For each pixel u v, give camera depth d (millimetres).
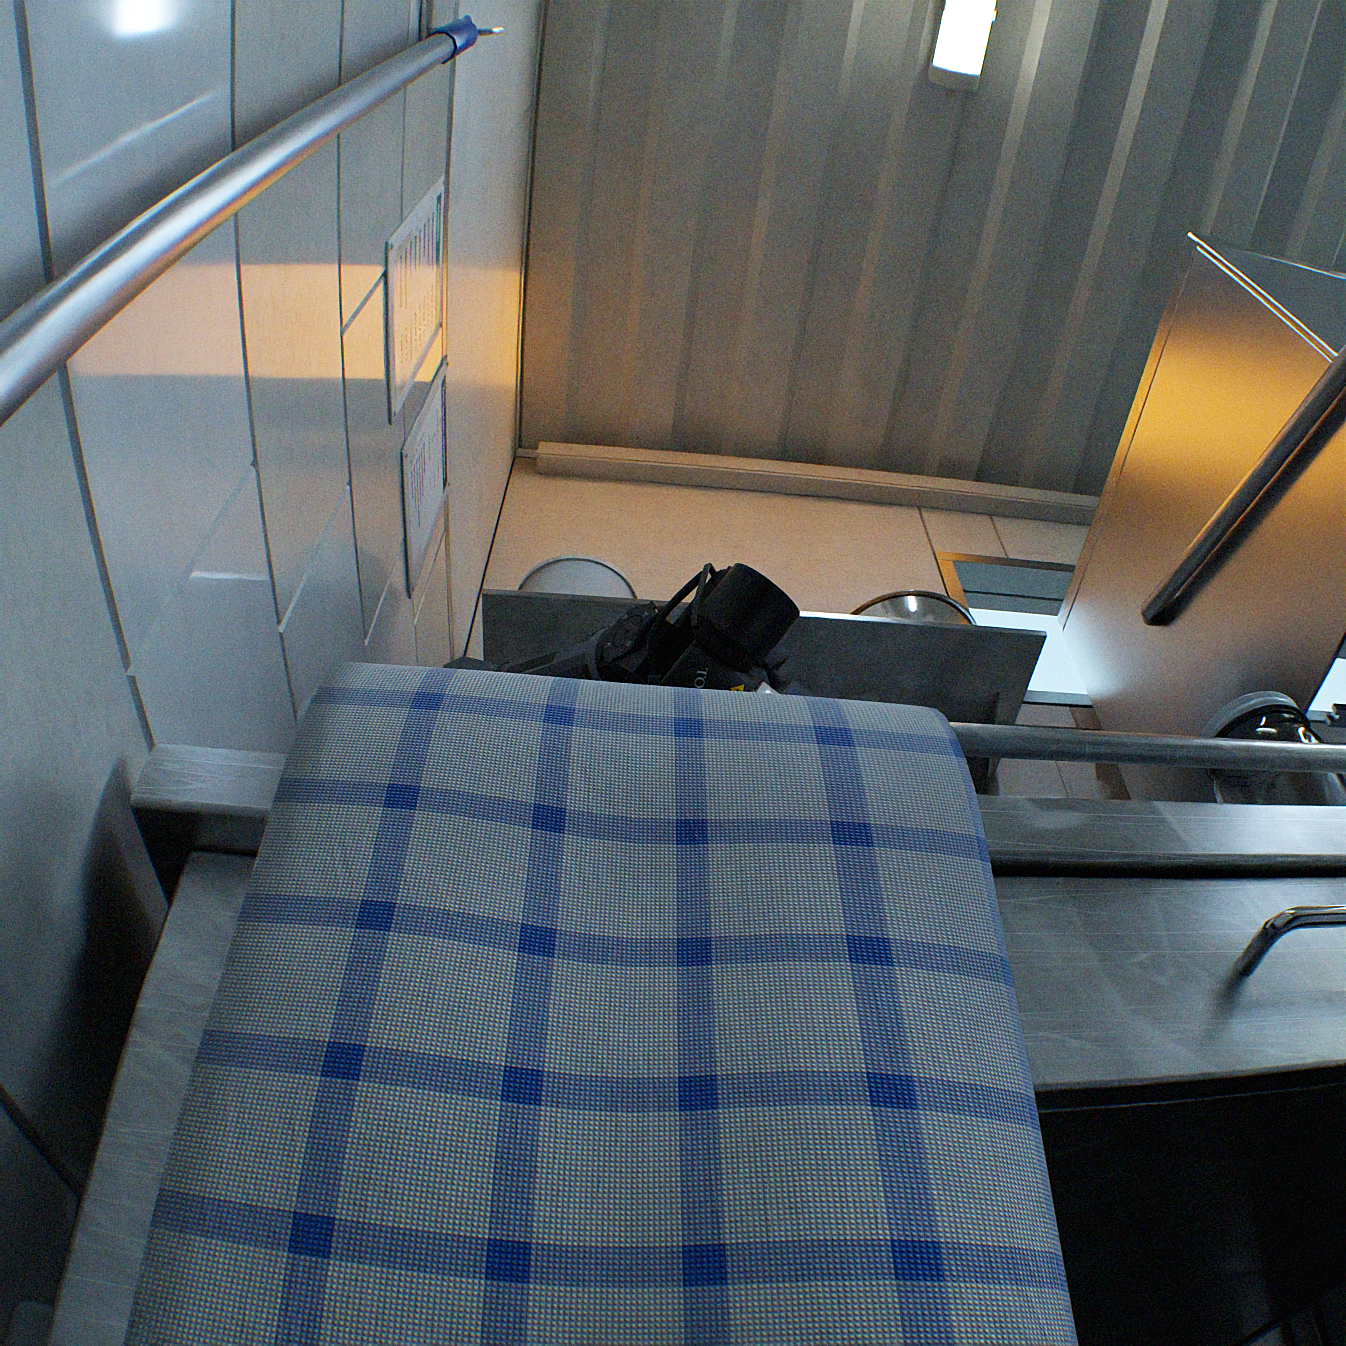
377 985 281
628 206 1801
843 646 1377
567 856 338
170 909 405
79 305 272
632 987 304
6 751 331
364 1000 276
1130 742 456
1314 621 1047
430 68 681
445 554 1343
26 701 346
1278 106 1694
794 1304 230
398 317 913
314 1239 223
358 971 284
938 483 2128
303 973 280
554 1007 292
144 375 422
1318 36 1617
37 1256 325
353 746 352
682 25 1577
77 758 392
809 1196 252
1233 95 1702
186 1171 228
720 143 1739
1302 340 1070
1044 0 1581
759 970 311
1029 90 1683
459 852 326
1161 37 1614
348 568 851
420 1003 280
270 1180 231
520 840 337
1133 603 1470
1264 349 1147
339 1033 267
